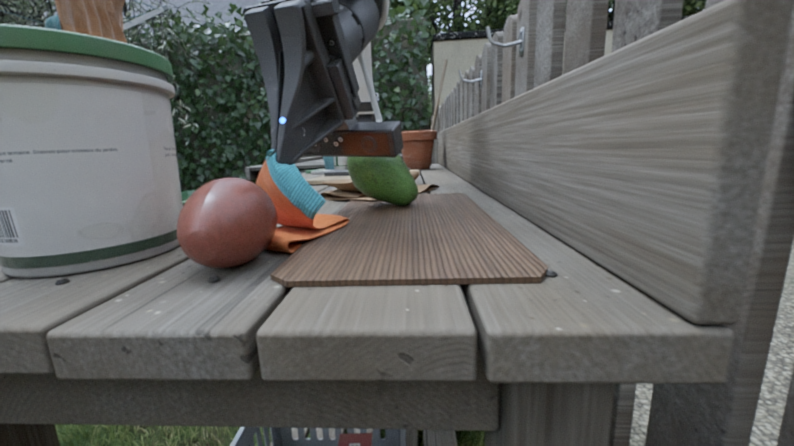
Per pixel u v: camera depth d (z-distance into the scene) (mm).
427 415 194
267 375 148
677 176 137
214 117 3669
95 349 151
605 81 185
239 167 3672
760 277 216
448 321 146
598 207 196
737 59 112
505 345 137
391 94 3390
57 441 270
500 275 184
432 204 411
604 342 134
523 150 323
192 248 190
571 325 138
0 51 189
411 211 373
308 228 309
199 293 187
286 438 744
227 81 3531
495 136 427
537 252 230
